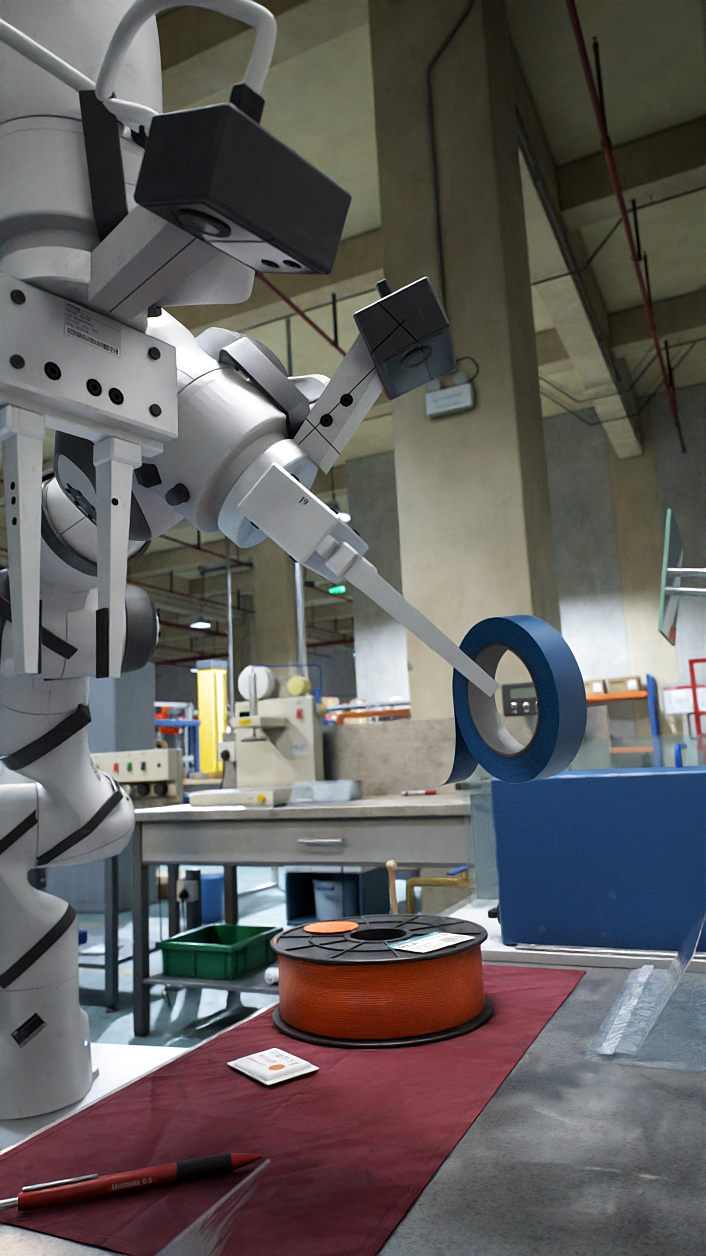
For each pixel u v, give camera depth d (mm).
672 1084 569
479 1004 725
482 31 4888
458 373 4630
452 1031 686
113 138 359
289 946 747
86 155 358
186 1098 584
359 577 457
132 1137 526
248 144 289
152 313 422
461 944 721
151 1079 623
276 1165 480
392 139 5068
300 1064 619
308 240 320
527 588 4377
